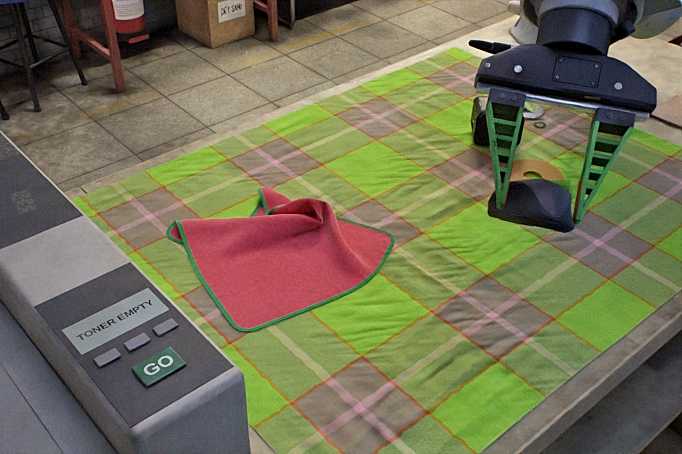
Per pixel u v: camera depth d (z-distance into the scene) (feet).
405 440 2.304
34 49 10.341
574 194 3.312
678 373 4.277
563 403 2.430
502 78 2.033
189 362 1.470
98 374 1.444
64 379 1.590
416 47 11.401
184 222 3.056
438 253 2.987
